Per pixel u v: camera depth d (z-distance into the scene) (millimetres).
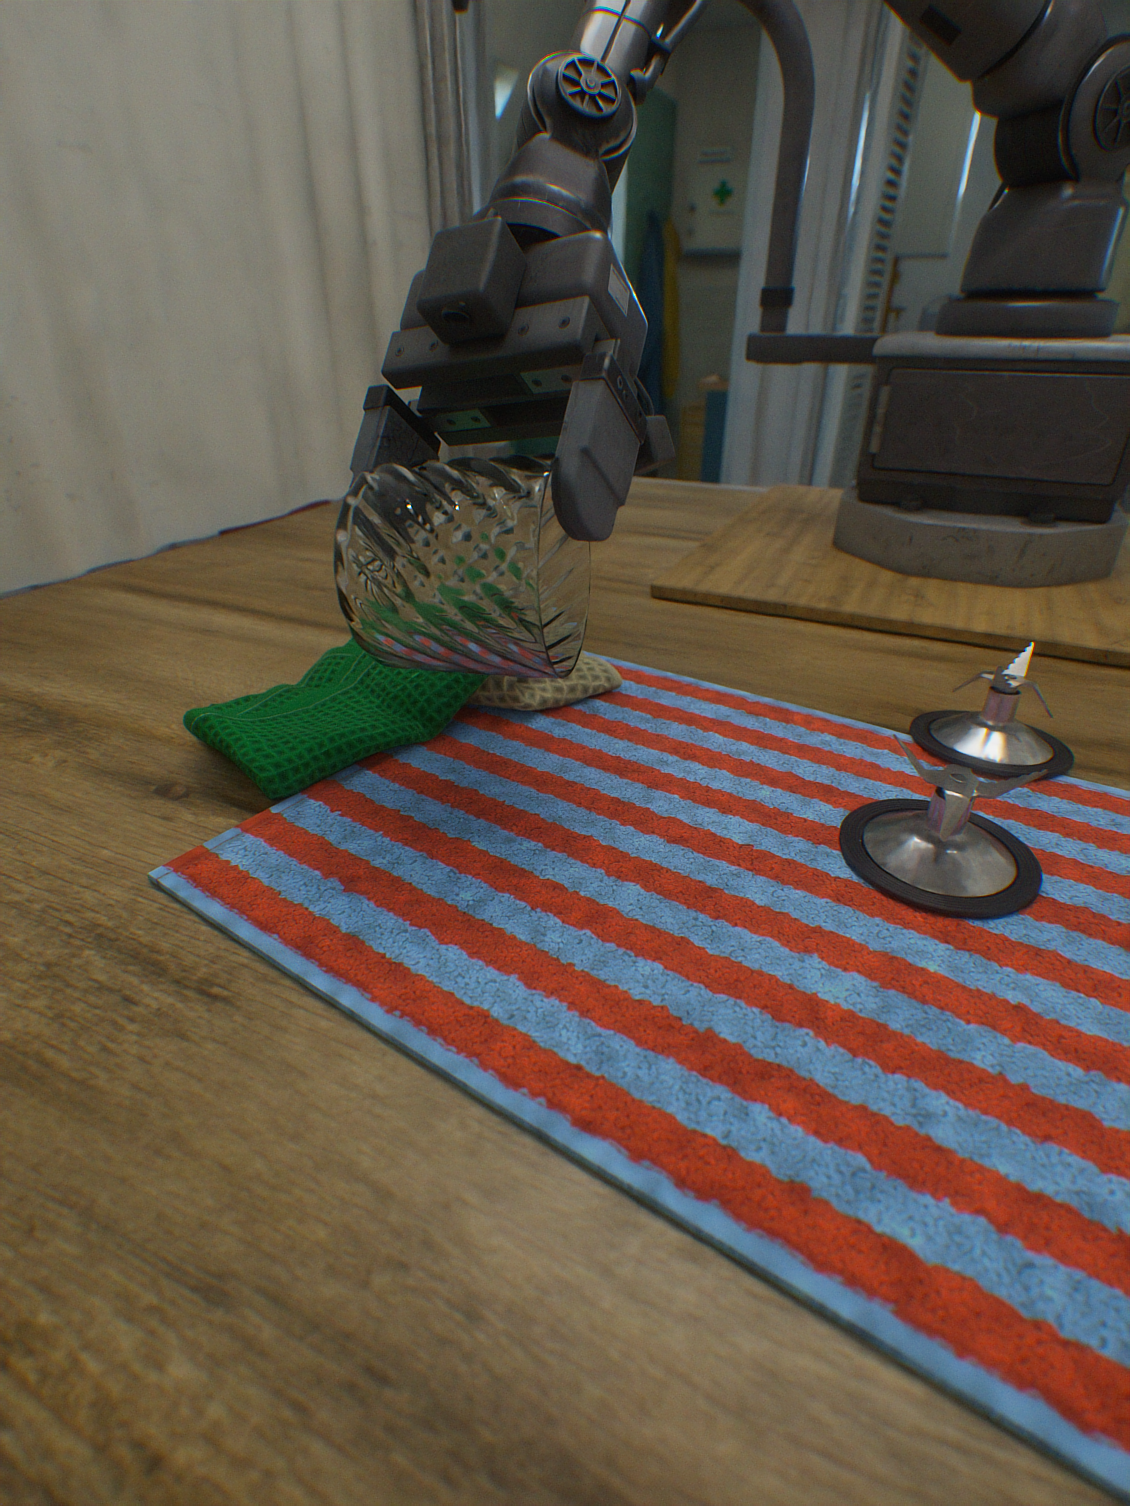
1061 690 485
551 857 331
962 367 605
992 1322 179
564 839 342
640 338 325
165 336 717
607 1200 207
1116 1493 156
